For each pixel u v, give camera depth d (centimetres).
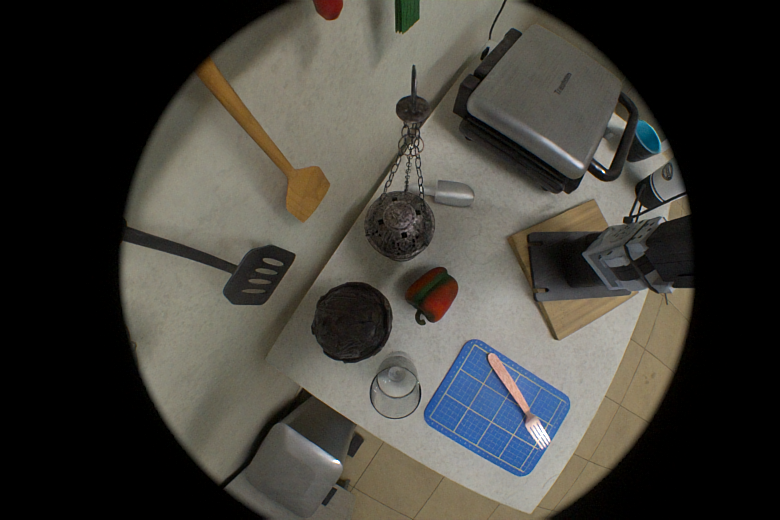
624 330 45.5
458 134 51.4
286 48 18.2
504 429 42.2
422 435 42.2
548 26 126.7
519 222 48.6
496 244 47.8
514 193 49.5
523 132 39.3
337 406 42.8
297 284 47.8
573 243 41.9
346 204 47.9
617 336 45.3
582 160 38.1
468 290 46.3
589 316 44.2
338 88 27.2
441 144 50.9
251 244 29.3
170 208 17.3
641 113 102.7
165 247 15.3
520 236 46.4
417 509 104.7
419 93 48.2
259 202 26.7
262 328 43.9
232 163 20.6
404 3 20.7
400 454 109.1
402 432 42.3
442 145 50.9
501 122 40.1
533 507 39.9
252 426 69.8
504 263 47.2
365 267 46.7
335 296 31.2
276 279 30.3
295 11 16.2
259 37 15.4
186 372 28.9
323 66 23.2
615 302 44.7
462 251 47.5
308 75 22.3
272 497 68.3
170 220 17.8
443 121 51.8
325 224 44.6
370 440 109.9
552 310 44.3
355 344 28.4
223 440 52.6
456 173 50.0
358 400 43.0
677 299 122.1
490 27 60.9
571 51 42.3
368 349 32.8
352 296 31.0
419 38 35.2
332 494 70.8
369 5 22.4
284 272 31.3
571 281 42.7
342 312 27.3
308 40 19.6
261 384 58.6
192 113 14.7
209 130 16.9
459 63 57.8
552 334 45.0
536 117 39.2
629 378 115.2
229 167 20.6
